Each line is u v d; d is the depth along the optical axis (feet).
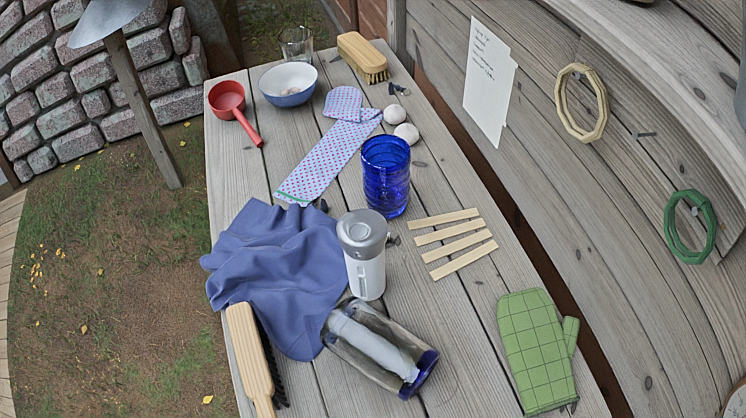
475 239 2.374
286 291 2.159
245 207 2.594
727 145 0.511
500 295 2.155
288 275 2.221
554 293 3.425
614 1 0.821
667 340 1.362
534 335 1.911
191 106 7.371
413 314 2.113
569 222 2.002
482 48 2.362
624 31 0.715
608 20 0.743
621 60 0.735
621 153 1.499
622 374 1.709
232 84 3.143
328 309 2.130
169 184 6.368
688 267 1.213
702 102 0.569
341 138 2.949
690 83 0.606
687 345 1.228
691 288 1.217
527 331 1.929
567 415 1.694
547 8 1.668
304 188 2.672
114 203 6.350
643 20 0.766
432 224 2.454
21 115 5.777
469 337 2.014
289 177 2.738
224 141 3.011
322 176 2.731
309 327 2.049
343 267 2.298
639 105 1.254
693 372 1.175
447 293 2.180
